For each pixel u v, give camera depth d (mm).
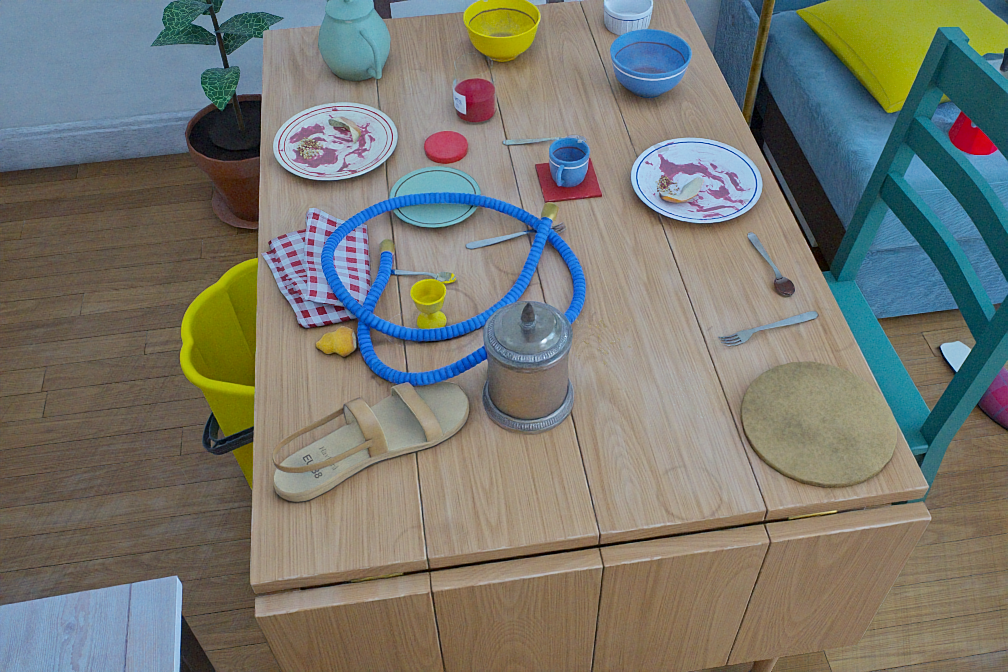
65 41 2527
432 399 1261
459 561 1146
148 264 2521
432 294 1350
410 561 1130
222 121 2516
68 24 2495
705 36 2803
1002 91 1370
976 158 2061
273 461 1141
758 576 1235
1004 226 1381
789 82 2341
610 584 1188
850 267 1789
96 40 2538
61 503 2061
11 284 2482
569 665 1351
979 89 1414
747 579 1234
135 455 2138
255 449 1233
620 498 1179
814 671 1803
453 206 1511
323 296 1341
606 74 1749
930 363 2271
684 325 1357
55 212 2656
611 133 1636
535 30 1728
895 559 1255
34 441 2165
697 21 2762
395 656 1248
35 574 1955
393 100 1705
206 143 2473
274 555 1136
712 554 1169
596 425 1249
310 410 1271
